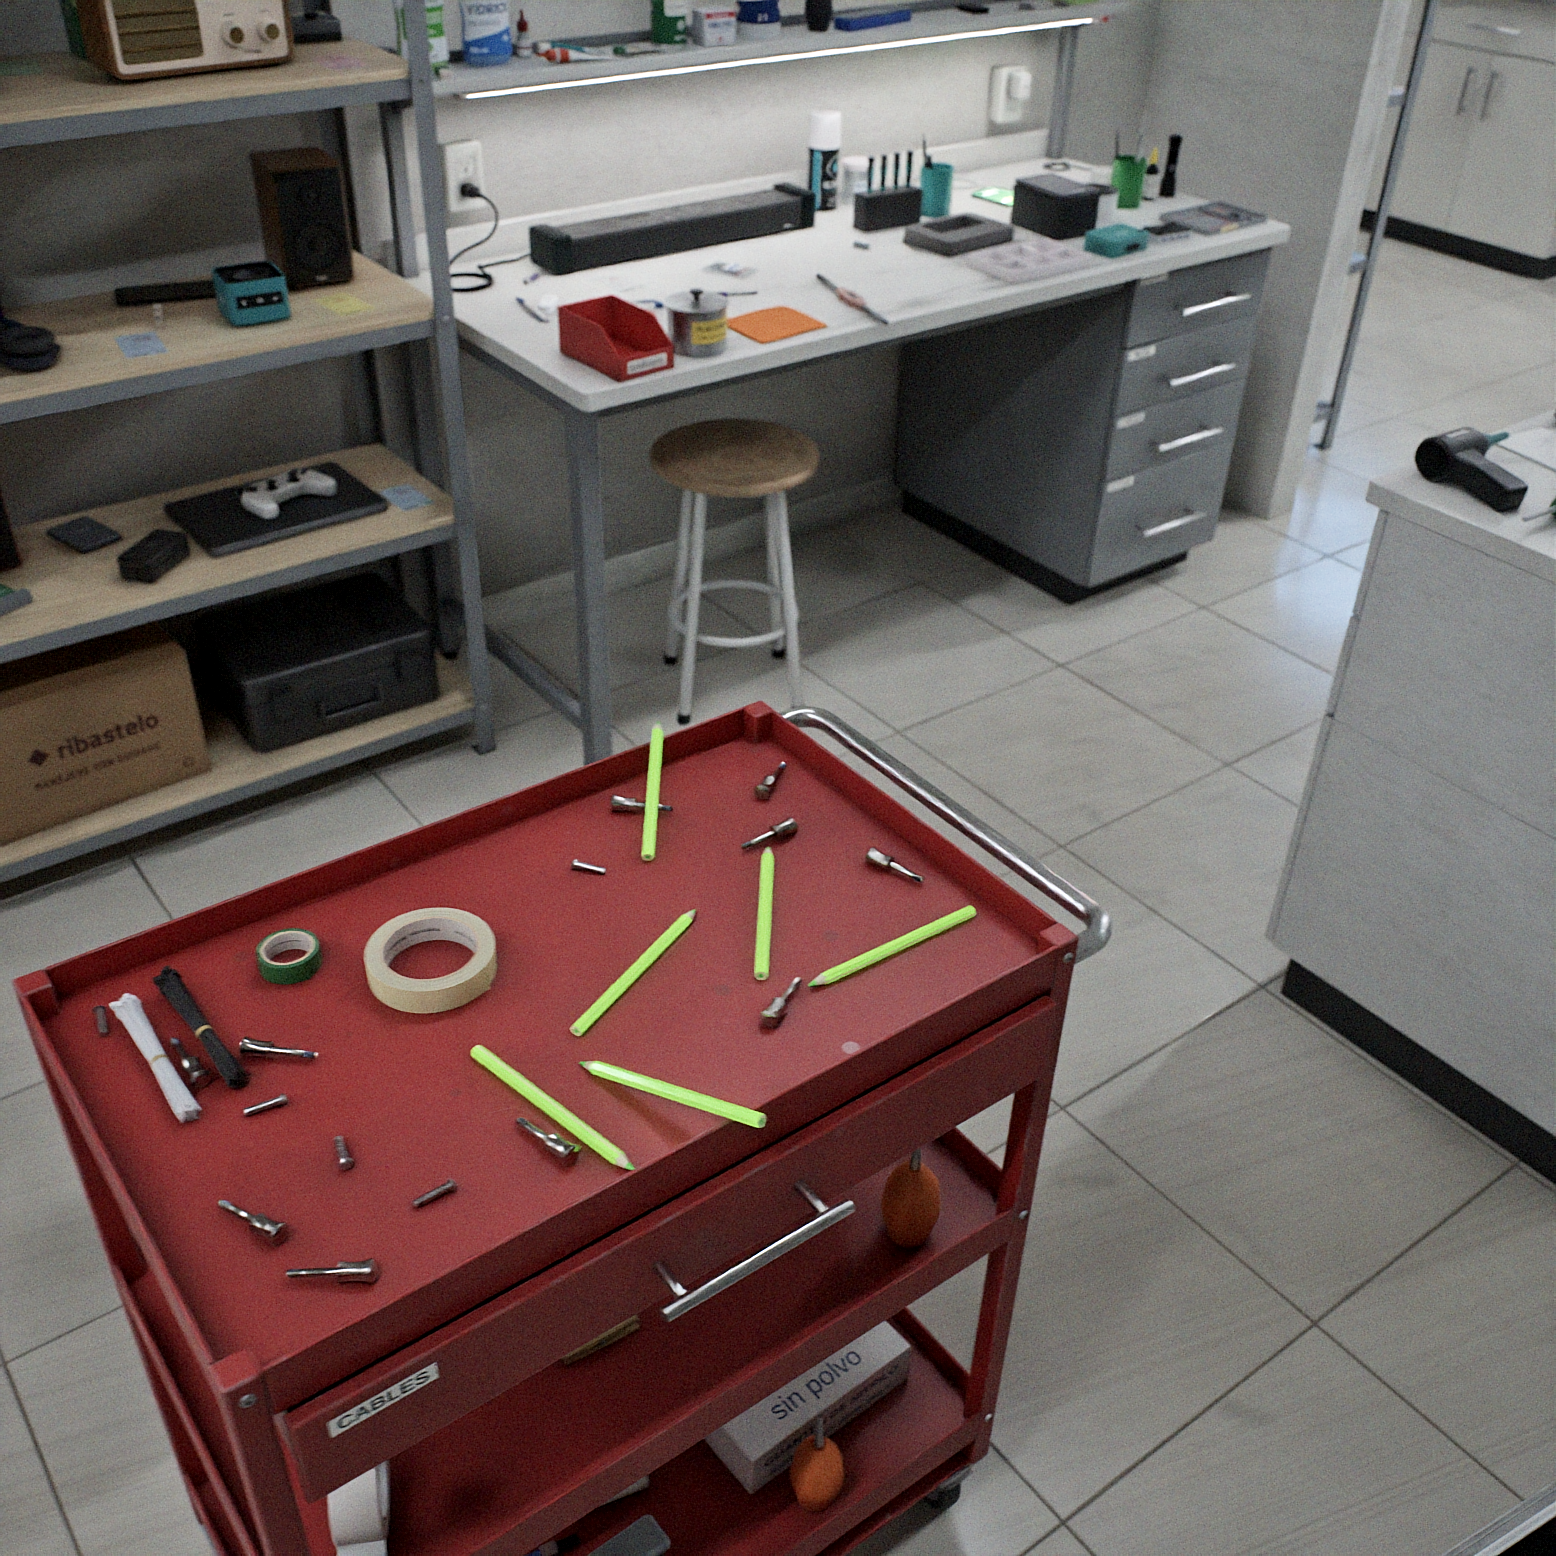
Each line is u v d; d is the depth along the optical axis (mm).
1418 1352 1990
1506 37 5403
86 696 2538
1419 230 5943
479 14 2626
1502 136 5523
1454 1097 2312
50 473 2699
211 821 2832
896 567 3709
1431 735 2133
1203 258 3143
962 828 1477
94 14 2147
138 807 2660
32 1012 1206
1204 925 2664
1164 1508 1812
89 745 2580
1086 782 3002
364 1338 1002
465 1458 1298
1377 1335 2009
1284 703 3253
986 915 1378
